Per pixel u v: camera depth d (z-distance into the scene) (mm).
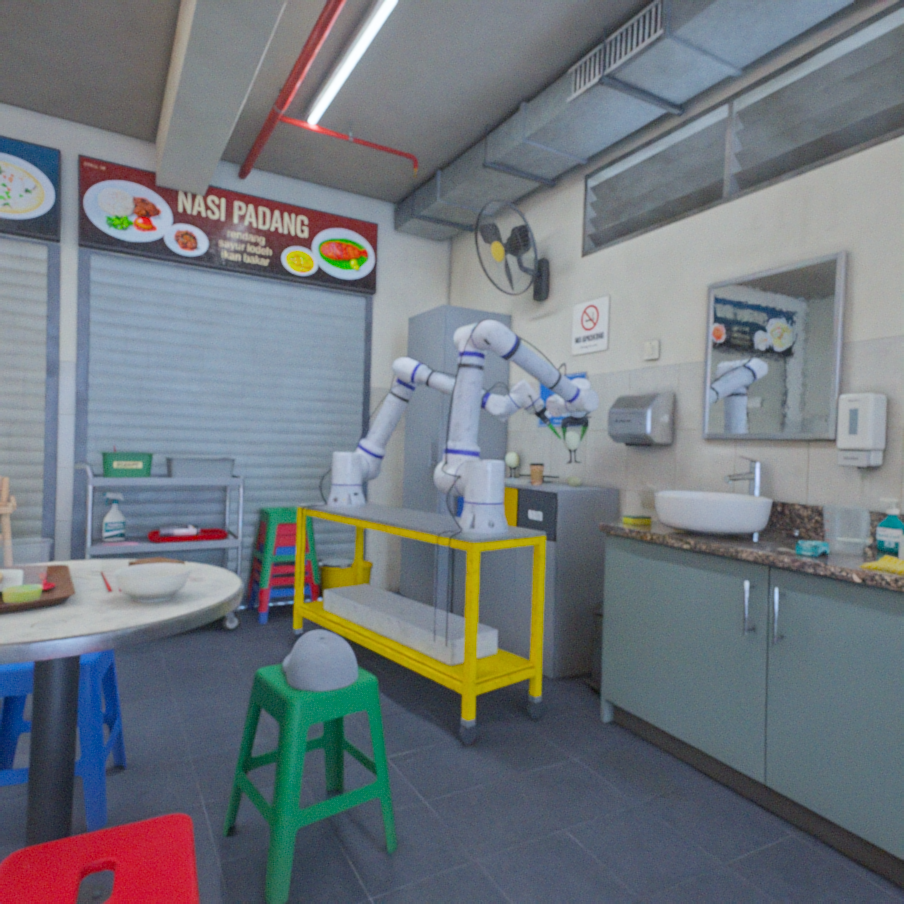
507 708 2620
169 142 3156
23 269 3458
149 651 3195
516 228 3417
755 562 1960
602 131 3041
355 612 3011
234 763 2123
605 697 2516
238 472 4020
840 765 1738
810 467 2316
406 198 4416
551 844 1747
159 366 3788
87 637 1097
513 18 2566
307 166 3969
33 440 3492
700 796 2020
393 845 1697
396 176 4064
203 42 2363
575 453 3444
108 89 3211
